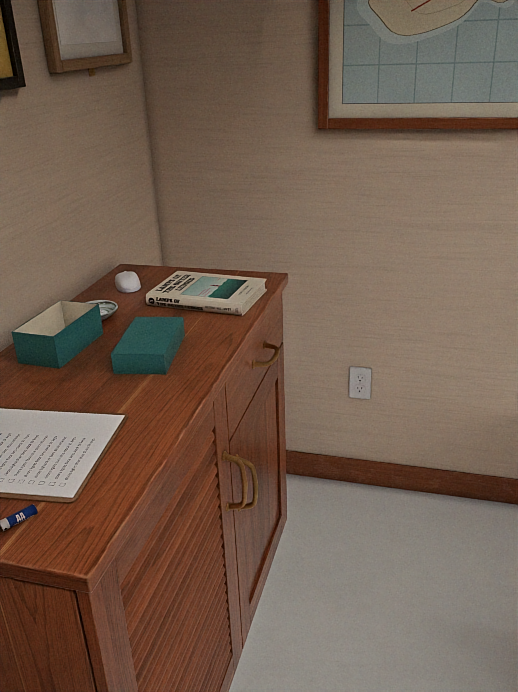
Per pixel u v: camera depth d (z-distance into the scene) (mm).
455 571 1921
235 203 1982
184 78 1860
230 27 1770
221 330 1383
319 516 2157
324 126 1794
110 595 864
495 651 1675
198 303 1469
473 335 1966
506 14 1585
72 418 1081
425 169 1797
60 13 1451
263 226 1990
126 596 928
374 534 2072
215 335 1362
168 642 1107
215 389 1179
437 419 2120
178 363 1254
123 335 1277
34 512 866
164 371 1213
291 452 2319
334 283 2010
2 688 945
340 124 1781
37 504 893
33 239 1441
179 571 1139
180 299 1483
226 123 1884
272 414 1744
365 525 2110
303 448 2307
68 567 786
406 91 1716
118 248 1830
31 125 1401
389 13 1648
